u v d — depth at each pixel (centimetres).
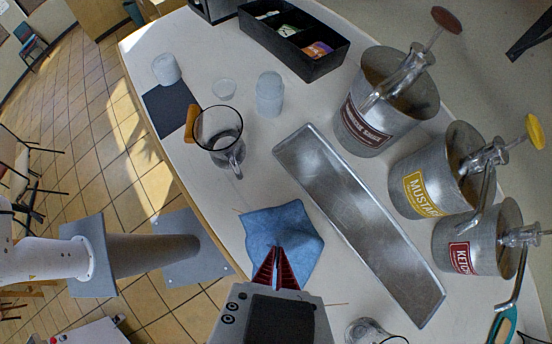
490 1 13.2
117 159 133.5
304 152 41.3
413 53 20.7
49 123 145.8
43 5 134.5
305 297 11.8
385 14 35.5
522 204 23.2
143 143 138.8
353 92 31.5
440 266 31.1
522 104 17.4
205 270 109.1
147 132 142.2
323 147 41.8
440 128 39.8
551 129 12.2
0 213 11.8
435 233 34.4
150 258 58.4
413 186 30.2
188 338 92.4
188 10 61.9
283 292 12.2
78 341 44.6
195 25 57.5
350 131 36.3
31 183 119.4
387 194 38.9
